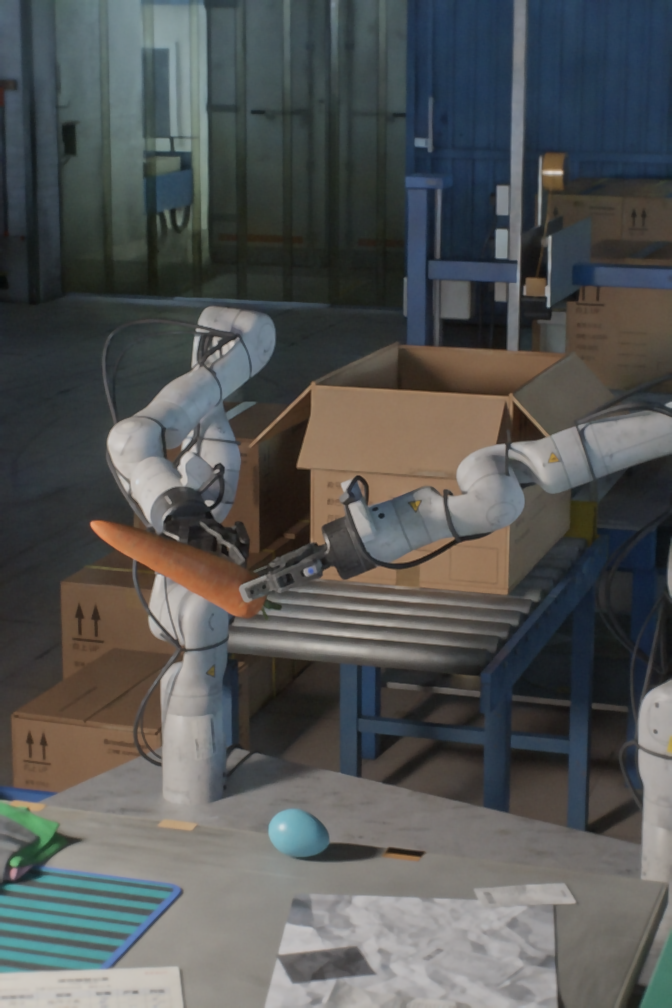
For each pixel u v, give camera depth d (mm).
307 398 4231
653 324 6428
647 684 2778
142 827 2782
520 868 2653
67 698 4679
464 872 2641
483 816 3188
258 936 2459
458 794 4948
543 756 5198
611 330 6470
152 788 3298
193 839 2743
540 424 4028
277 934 2464
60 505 7770
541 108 11724
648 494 5083
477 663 3728
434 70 11857
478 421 4014
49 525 7474
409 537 2636
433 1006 2284
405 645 3775
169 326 12044
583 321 6491
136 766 3393
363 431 4058
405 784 5010
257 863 2667
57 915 2507
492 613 3998
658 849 2777
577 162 11721
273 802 3242
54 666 5892
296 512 5847
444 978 2351
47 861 2672
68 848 2713
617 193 9759
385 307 12810
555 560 4409
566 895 2570
